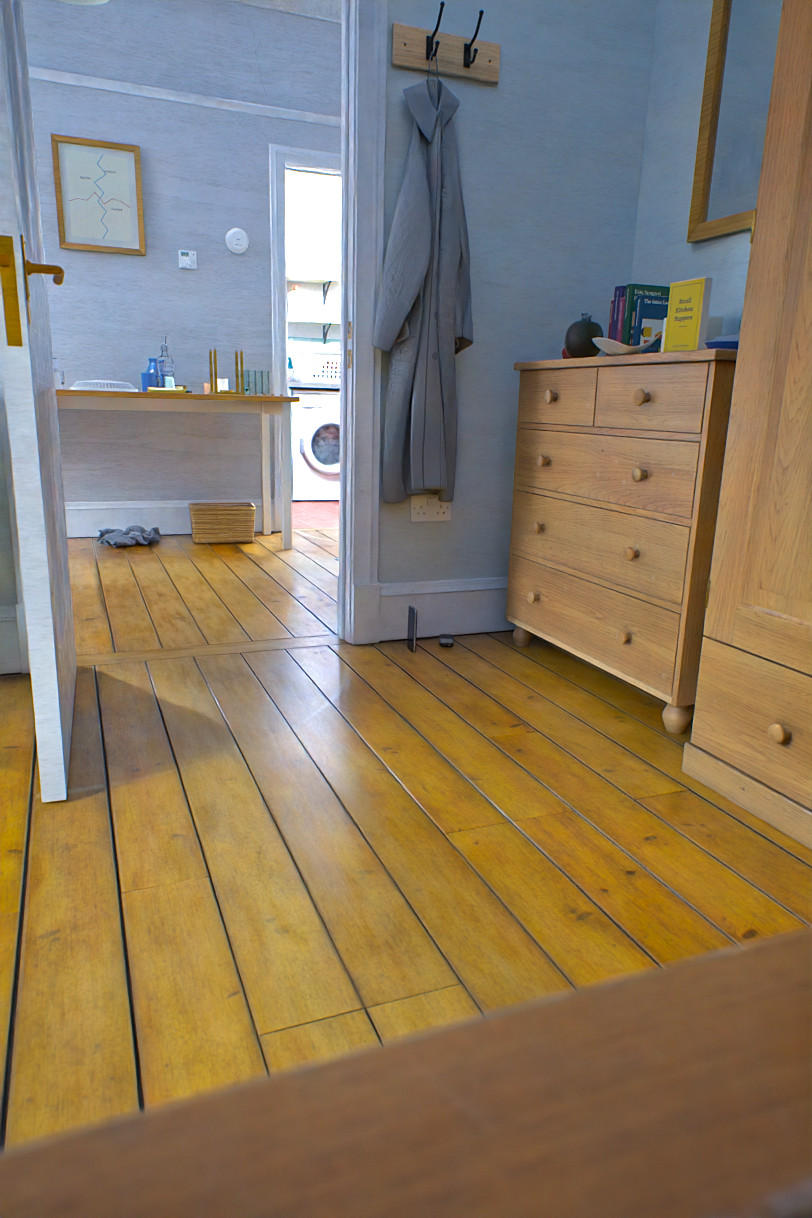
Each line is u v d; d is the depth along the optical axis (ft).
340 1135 0.661
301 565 13.356
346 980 3.852
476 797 5.659
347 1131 0.664
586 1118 0.683
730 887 4.690
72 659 7.338
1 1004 3.661
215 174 14.755
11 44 5.427
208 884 4.576
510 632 9.767
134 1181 0.620
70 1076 3.288
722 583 5.673
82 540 15.058
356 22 7.702
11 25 5.412
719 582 5.699
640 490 6.902
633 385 6.899
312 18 14.750
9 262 4.609
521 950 4.097
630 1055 0.749
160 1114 0.676
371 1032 3.545
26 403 4.802
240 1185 0.618
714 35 7.864
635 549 7.015
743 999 0.825
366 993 3.774
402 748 6.424
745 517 5.442
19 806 5.386
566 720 7.085
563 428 7.916
